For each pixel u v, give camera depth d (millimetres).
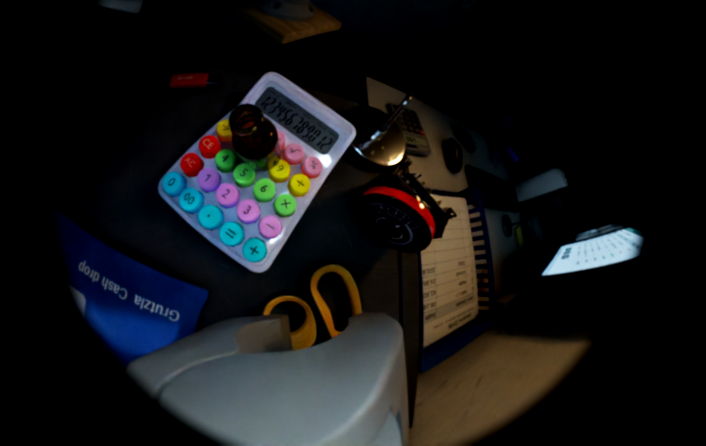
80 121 56
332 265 136
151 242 91
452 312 276
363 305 143
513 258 496
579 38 730
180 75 138
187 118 137
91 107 64
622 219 464
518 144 794
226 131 131
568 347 101
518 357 154
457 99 1984
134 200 93
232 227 109
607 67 541
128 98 107
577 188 892
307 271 137
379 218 143
